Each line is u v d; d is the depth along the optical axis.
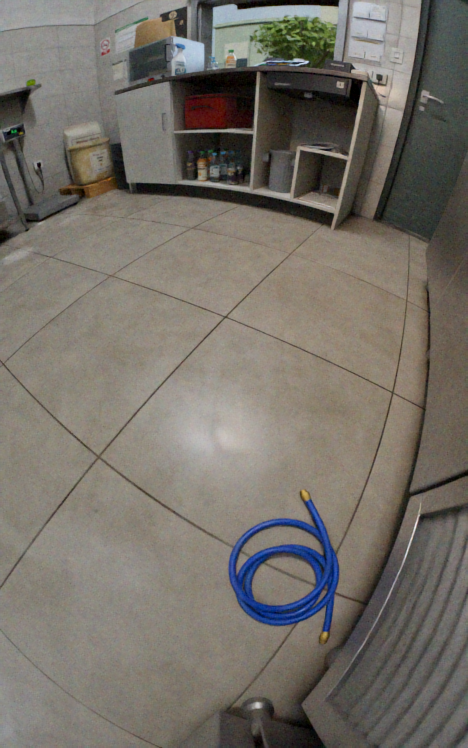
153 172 1.403
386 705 0.086
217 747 0.079
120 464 0.507
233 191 1.377
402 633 0.165
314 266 0.967
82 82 1.053
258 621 0.338
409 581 0.225
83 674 0.230
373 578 0.375
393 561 0.270
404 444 0.543
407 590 0.217
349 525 0.444
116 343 0.698
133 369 0.648
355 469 0.512
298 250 1.043
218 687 0.249
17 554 0.362
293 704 0.218
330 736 0.077
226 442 0.546
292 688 0.244
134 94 0.905
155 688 0.237
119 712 0.184
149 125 1.093
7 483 0.450
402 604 0.205
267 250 1.026
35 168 1.387
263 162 1.184
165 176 1.398
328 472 0.509
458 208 0.532
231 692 0.242
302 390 0.625
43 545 0.386
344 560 0.402
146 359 0.667
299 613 0.336
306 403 0.605
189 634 0.318
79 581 0.356
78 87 1.073
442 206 1.139
